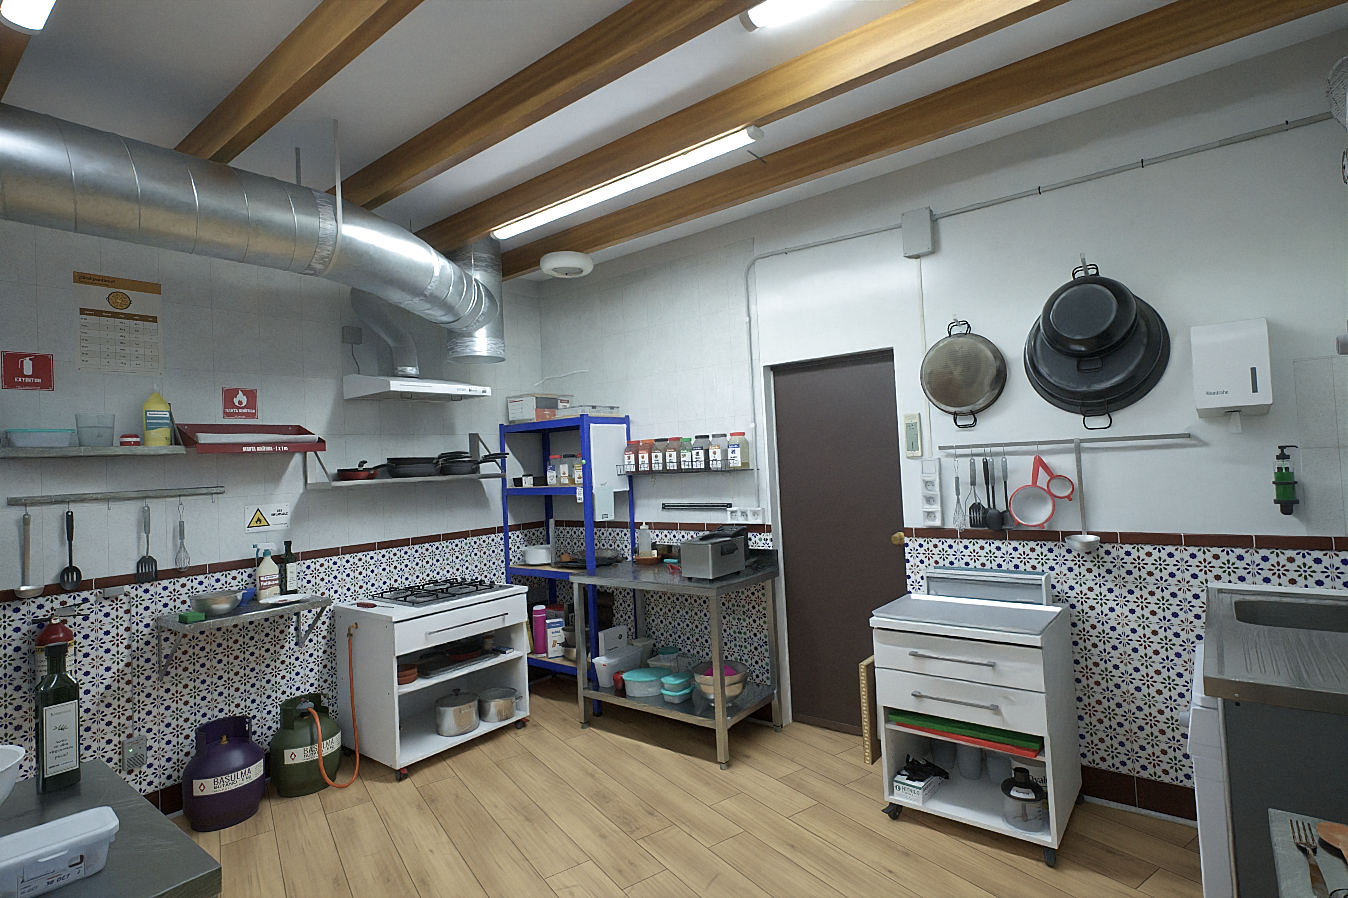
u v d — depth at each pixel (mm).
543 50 2113
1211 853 1576
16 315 2690
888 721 2695
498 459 4442
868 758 2685
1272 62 2386
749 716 3726
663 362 4091
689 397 3971
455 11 1911
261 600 3145
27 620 2663
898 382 3205
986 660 2413
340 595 3597
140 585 2941
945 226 3067
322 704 3496
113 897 944
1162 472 2581
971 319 3000
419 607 3343
